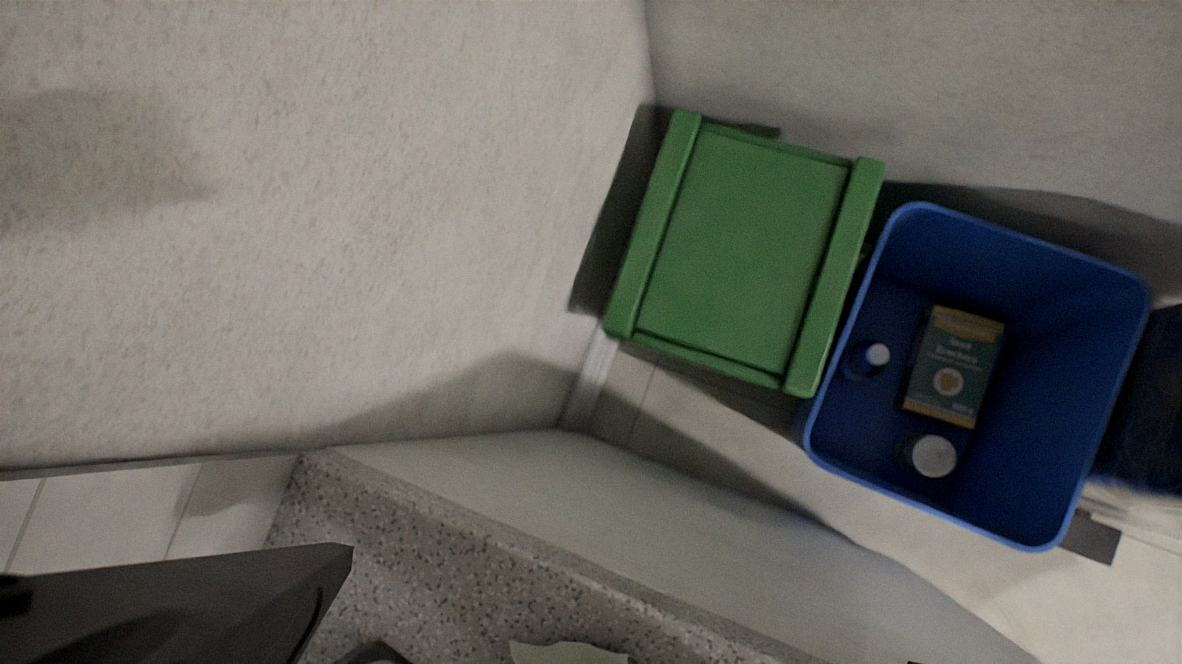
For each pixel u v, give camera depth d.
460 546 0.363
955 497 1.122
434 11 0.374
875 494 1.187
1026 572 1.138
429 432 0.588
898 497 0.864
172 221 0.258
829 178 0.831
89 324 0.240
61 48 0.199
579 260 0.883
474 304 0.584
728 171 0.851
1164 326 0.814
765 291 0.828
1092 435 0.845
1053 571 1.132
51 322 0.226
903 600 0.677
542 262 0.730
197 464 0.304
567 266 0.836
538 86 0.551
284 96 0.290
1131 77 0.590
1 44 0.185
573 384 1.142
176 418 0.296
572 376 1.110
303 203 0.326
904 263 1.107
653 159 1.122
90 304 0.237
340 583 0.113
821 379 0.972
